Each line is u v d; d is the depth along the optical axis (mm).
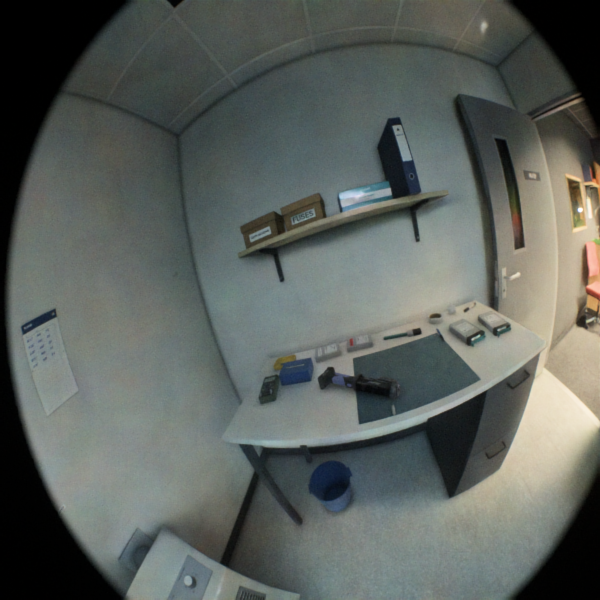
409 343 850
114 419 378
